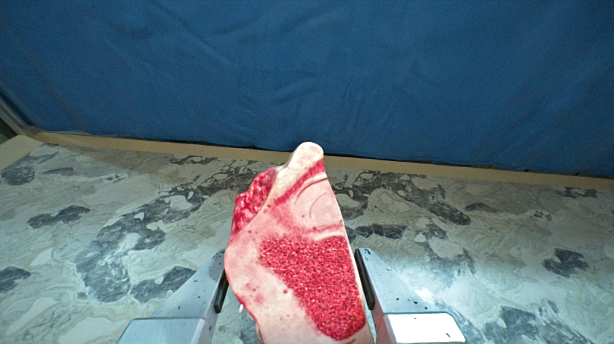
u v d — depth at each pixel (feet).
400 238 1.223
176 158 1.614
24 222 1.184
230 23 1.185
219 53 1.278
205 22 1.173
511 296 1.029
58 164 1.512
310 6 1.120
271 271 0.316
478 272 1.104
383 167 1.656
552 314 0.982
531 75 1.245
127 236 1.154
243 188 1.434
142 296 0.956
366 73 1.313
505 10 1.067
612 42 1.121
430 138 1.599
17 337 0.837
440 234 1.254
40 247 1.090
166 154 1.641
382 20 1.127
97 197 1.327
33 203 1.274
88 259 1.059
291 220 0.319
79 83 1.491
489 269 1.118
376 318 0.305
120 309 0.918
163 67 1.385
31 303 0.918
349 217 1.308
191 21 1.185
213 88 1.434
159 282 1.000
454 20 1.096
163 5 1.158
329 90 1.393
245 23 1.180
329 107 1.474
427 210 1.375
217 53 1.277
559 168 1.679
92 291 0.961
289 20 1.149
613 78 1.227
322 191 0.322
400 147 1.646
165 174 1.492
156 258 1.078
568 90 1.296
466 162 1.704
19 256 1.054
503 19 1.093
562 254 1.199
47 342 0.830
